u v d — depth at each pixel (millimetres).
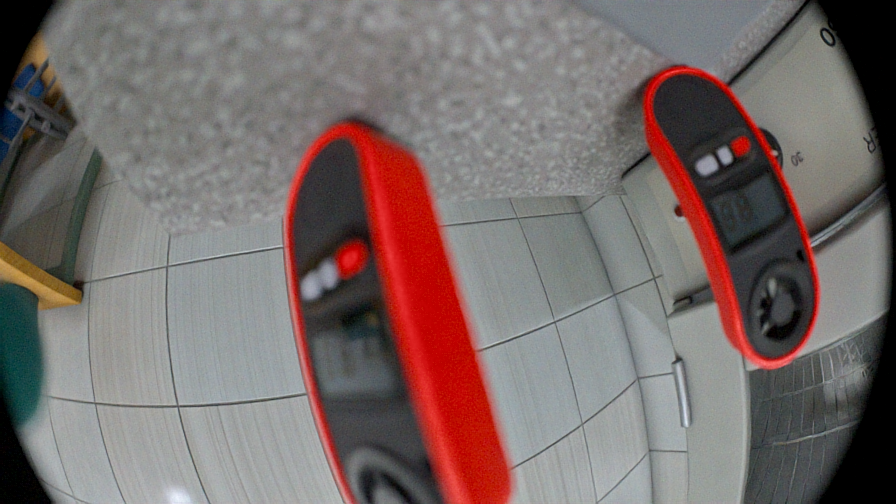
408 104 75
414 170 69
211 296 299
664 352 411
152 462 166
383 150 62
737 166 55
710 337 95
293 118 66
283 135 70
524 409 376
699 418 93
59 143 197
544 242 512
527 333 429
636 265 473
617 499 343
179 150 55
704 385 95
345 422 59
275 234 362
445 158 106
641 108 95
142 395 202
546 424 375
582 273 517
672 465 340
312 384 67
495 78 72
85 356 165
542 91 80
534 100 84
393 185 59
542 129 101
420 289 52
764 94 53
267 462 243
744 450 57
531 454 348
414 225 59
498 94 79
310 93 60
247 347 295
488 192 142
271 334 313
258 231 355
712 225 63
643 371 457
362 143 60
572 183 157
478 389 53
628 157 140
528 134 102
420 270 55
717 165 61
